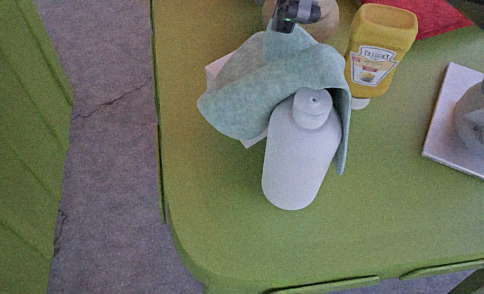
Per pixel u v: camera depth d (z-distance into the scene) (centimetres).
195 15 65.9
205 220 48.7
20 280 96.2
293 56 36.6
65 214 122.7
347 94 35.0
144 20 164.7
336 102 41.4
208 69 50.3
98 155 133.1
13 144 94.8
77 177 129.0
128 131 138.2
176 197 49.9
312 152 37.7
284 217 49.1
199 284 113.9
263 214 49.2
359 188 51.4
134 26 162.8
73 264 115.5
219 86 48.6
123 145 135.4
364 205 50.3
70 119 138.8
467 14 47.9
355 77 52.5
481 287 88.9
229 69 49.7
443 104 57.4
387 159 53.7
